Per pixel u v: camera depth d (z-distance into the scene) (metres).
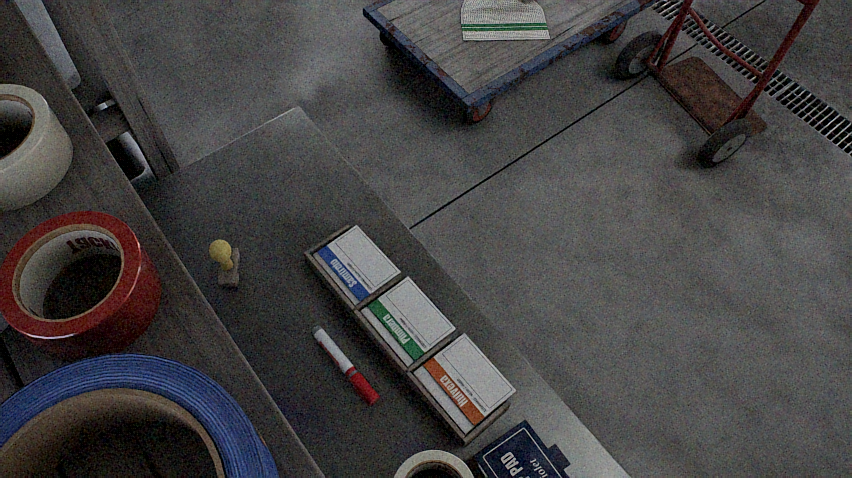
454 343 0.890
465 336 0.896
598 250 2.001
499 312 1.889
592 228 2.042
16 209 0.541
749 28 2.543
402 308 0.916
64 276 0.509
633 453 1.684
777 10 2.604
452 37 2.215
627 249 2.004
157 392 0.403
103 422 0.435
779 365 1.813
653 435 1.708
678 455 1.682
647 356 1.824
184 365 0.412
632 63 2.281
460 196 2.105
